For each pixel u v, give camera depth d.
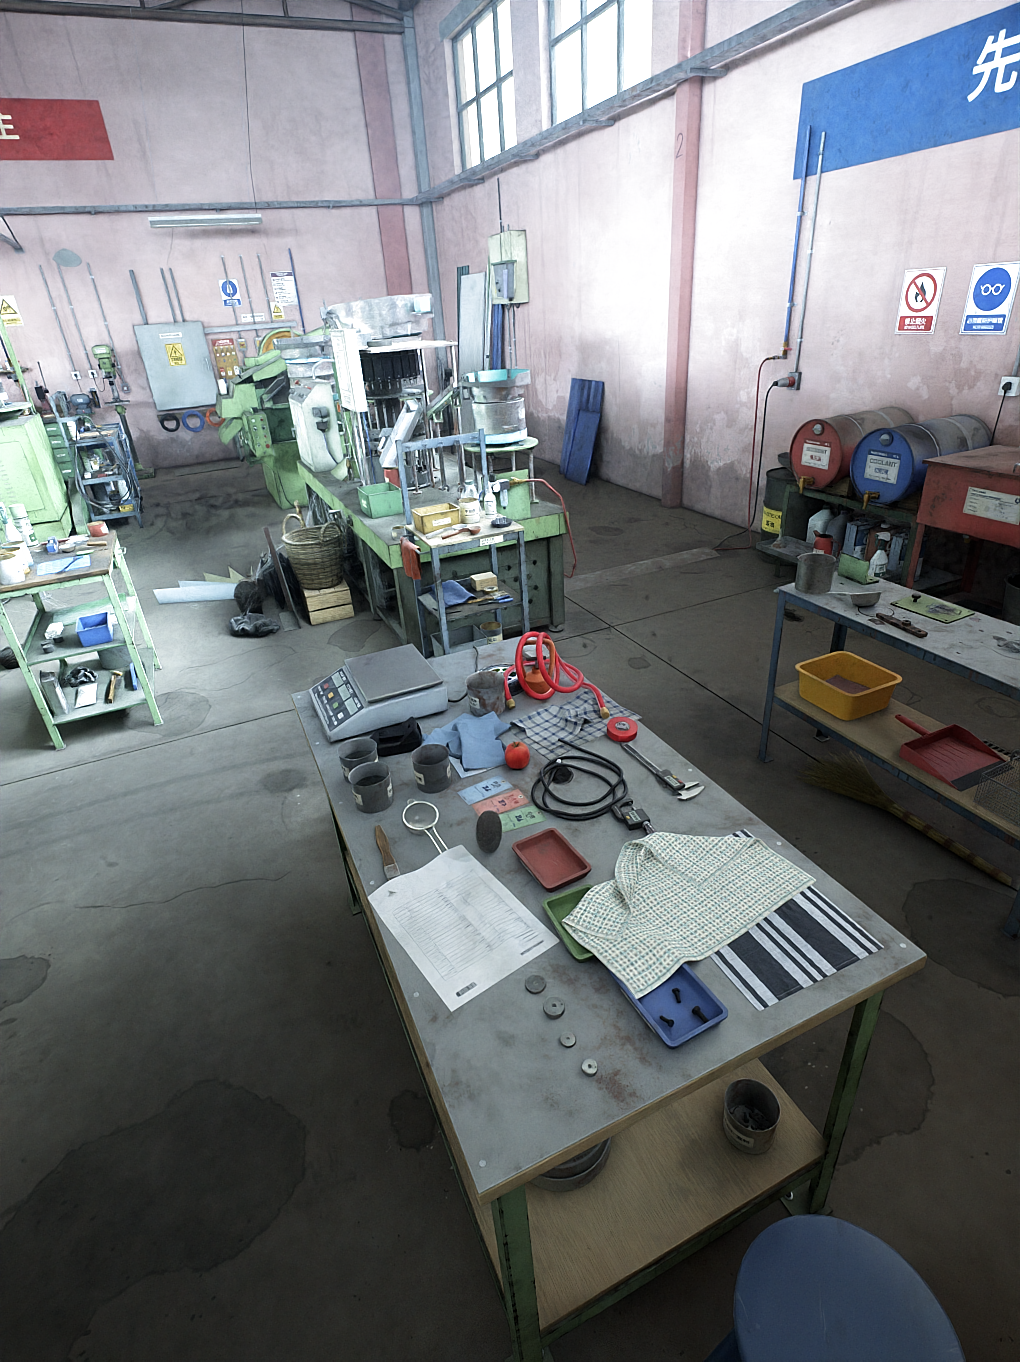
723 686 3.403
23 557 3.067
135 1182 1.604
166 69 8.050
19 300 8.349
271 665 3.949
